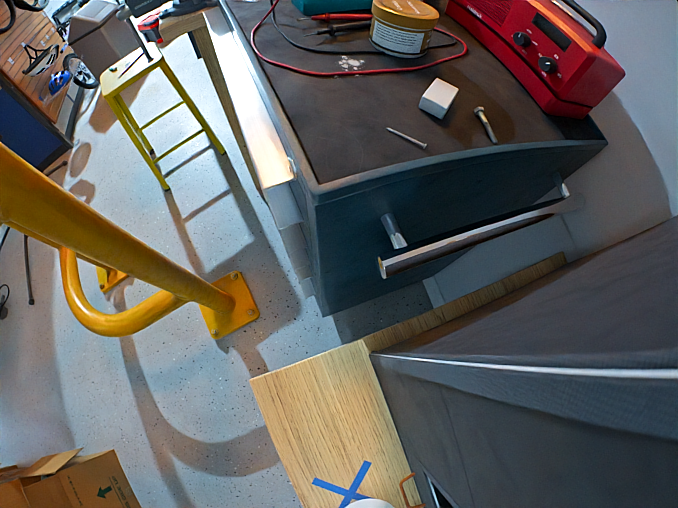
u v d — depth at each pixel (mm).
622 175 229
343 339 1149
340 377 386
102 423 1091
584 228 353
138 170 1279
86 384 1117
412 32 196
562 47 138
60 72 834
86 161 1311
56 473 658
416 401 212
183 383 1124
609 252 220
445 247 270
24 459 1029
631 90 132
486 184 280
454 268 904
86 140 1343
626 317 56
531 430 71
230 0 271
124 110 915
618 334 51
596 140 217
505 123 223
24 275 1207
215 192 1245
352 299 839
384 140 216
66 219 286
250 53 226
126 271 489
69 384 1115
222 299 1001
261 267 1191
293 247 431
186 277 711
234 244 1207
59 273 1202
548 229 447
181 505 1041
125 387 1119
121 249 433
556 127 227
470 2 202
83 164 1309
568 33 117
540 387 63
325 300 676
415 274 818
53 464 736
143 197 1252
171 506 1038
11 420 1066
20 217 210
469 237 271
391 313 1162
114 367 1131
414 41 209
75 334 1153
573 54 132
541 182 325
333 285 540
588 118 227
